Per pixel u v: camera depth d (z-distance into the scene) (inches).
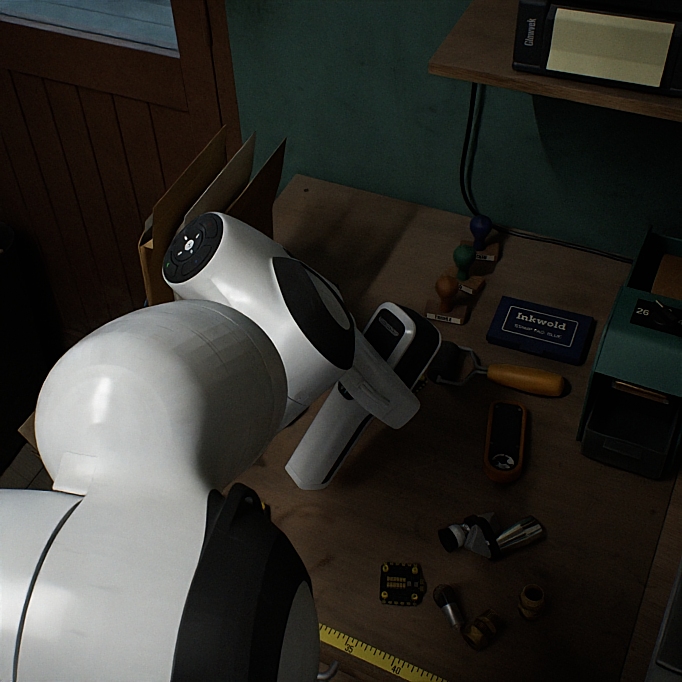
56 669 15.14
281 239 56.78
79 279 83.58
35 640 15.28
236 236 31.30
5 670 15.31
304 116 58.16
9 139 74.99
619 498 42.65
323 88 56.05
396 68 52.72
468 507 43.01
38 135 72.90
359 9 51.37
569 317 49.50
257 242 32.13
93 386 17.79
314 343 29.69
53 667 15.16
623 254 53.73
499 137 52.50
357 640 39.16
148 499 17.05
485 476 44.07
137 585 15.46
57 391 18.15
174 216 43.49
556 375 46.39
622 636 38.32
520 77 38.47
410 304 52.11
